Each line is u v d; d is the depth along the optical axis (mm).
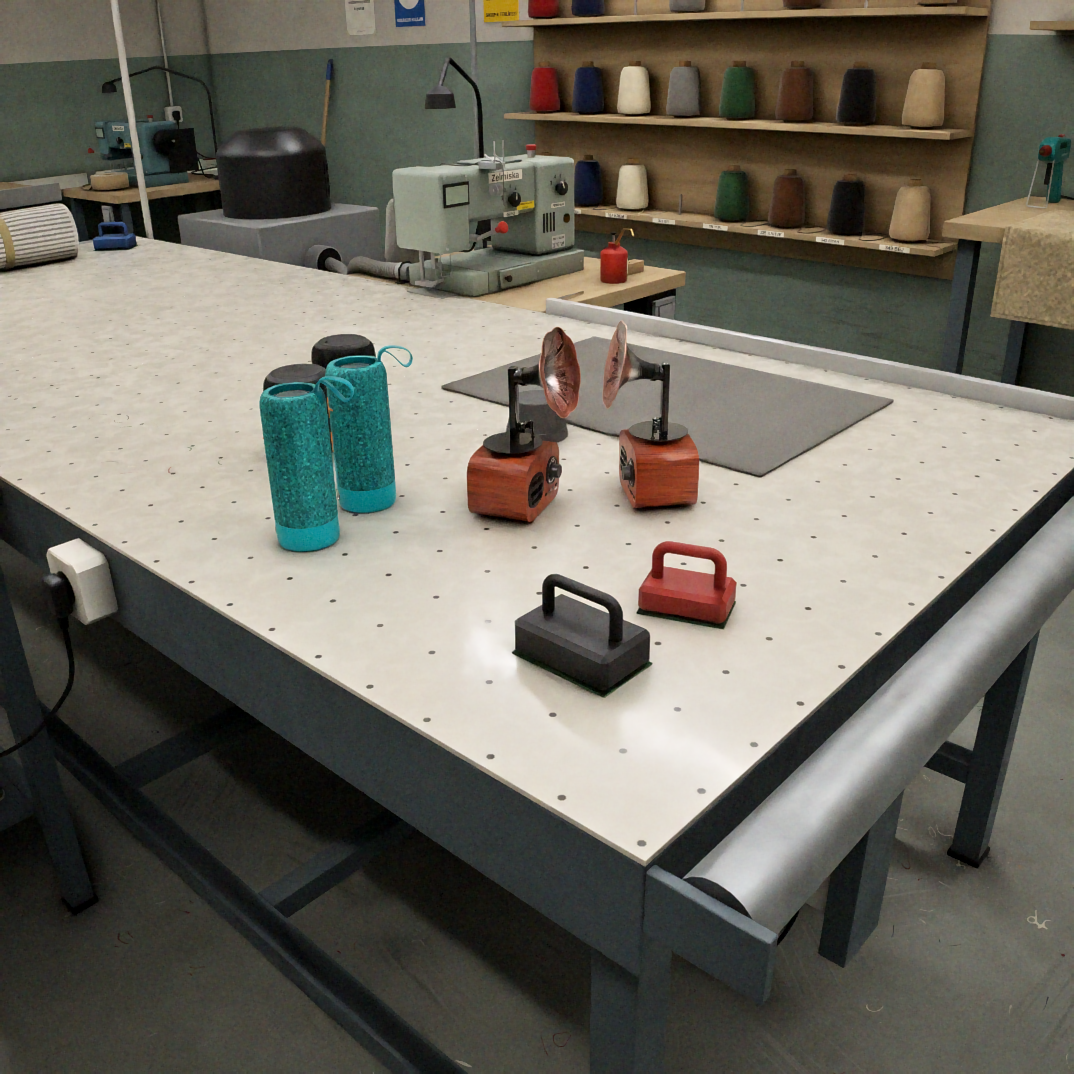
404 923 1686
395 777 904
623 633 906
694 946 699
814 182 3431
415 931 1670
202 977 1588
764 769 817
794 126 3224
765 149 3511
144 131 4399
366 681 913
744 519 1204
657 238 3942
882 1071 1411
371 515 1237
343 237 3167
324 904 1727
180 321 2163
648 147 3830
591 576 1084
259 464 1397
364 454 1207
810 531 1171
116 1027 1503
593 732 839
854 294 3488
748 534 1167
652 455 1197
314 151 3079
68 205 5225
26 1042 1477
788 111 3261
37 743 1571
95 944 1649
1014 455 1372
